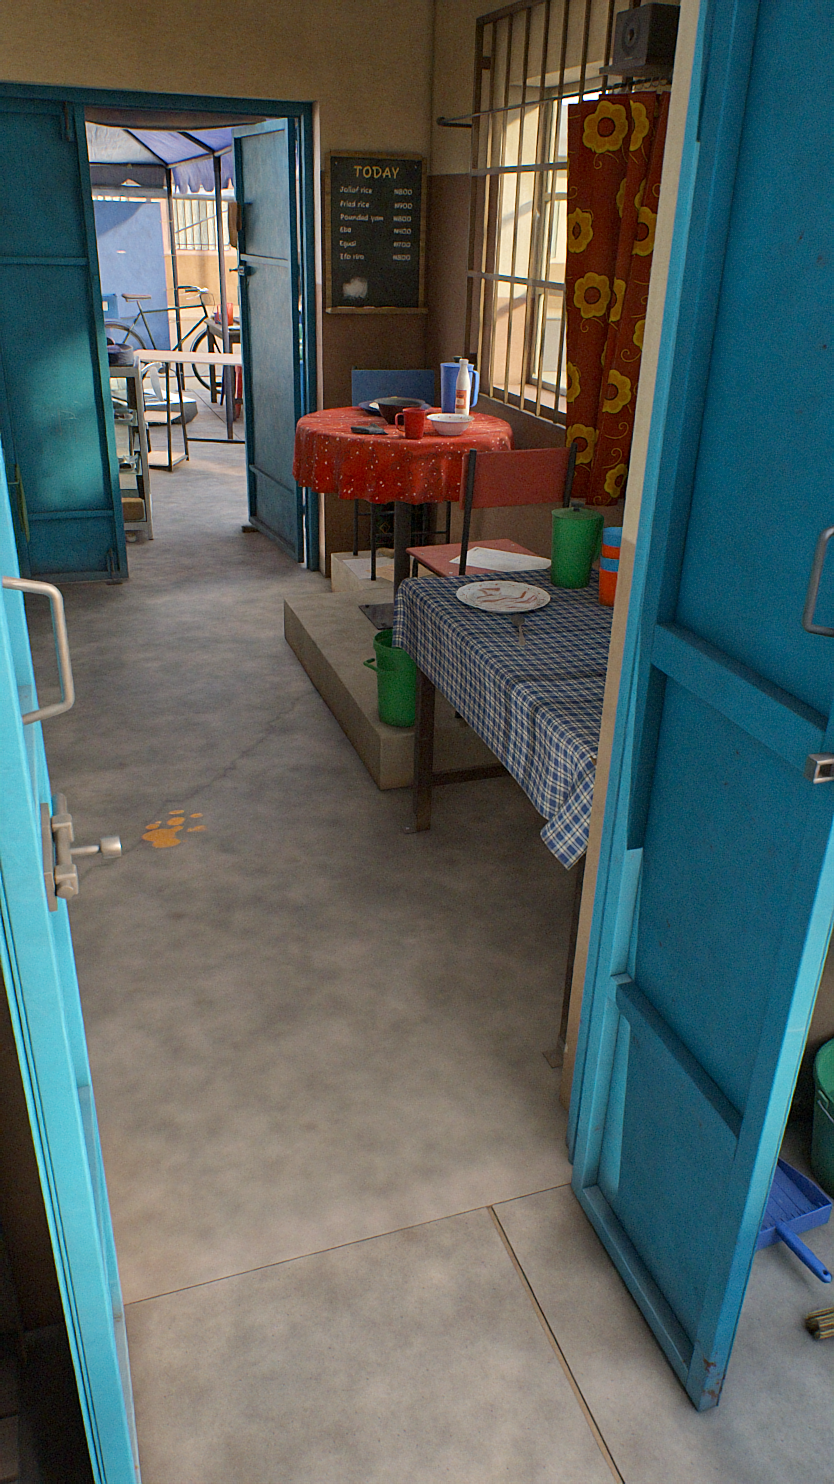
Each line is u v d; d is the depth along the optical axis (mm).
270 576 5380
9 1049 1494
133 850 3042
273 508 5896
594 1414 1637
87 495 5048
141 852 3034
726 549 1354
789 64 1143
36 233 4532
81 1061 1474
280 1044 2348
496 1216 1961
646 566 1548
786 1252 1906
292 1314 1772
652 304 1538
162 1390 1652
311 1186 2007
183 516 6390
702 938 1519
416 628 2845
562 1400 1655
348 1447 1583
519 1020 2440
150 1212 1945
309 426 3871
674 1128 1663
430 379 4813
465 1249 1893
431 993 2517
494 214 4144
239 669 4271
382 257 4807
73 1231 1065
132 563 5512
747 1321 1784
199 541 5915
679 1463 1576
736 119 1220
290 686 4132
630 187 2834
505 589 2800
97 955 2610
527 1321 1773
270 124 4871
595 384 3166
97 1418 1193
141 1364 1688
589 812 1966
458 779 3161
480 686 2445
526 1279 1846
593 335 3100
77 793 3329
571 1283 1839
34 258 4545
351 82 4482
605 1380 1686
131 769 3482
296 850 3067
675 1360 1684
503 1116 2177
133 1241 1889
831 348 1134
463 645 2506
